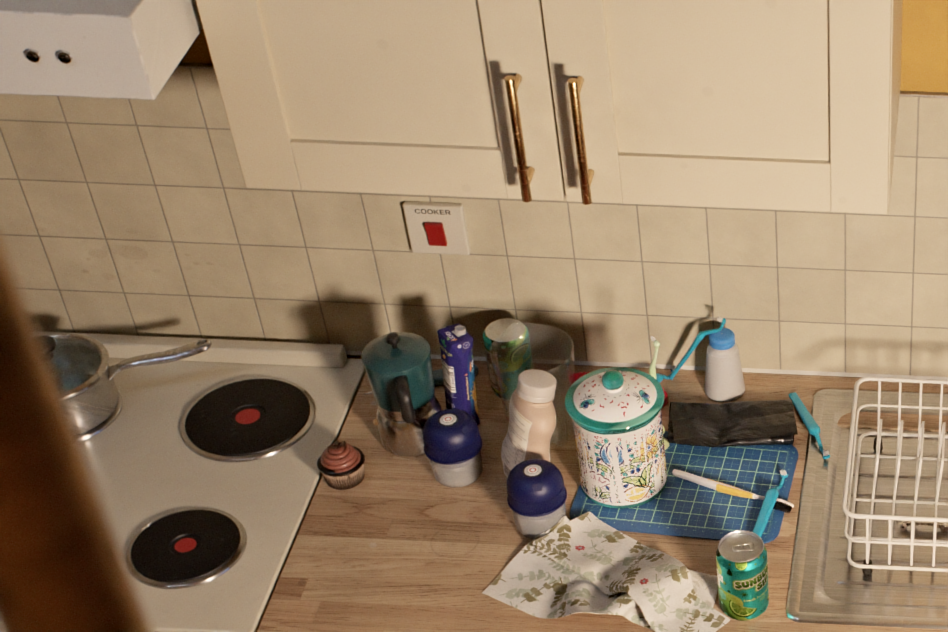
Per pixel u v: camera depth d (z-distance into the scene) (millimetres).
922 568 2494
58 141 2613
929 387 2817
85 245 2738
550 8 2086
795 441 2719
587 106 2172
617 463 2541
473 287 2755
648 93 2165
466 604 2461
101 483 2624
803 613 2454
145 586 2474
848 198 2243
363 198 2654
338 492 2621
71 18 1970
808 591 2486
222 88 2181
